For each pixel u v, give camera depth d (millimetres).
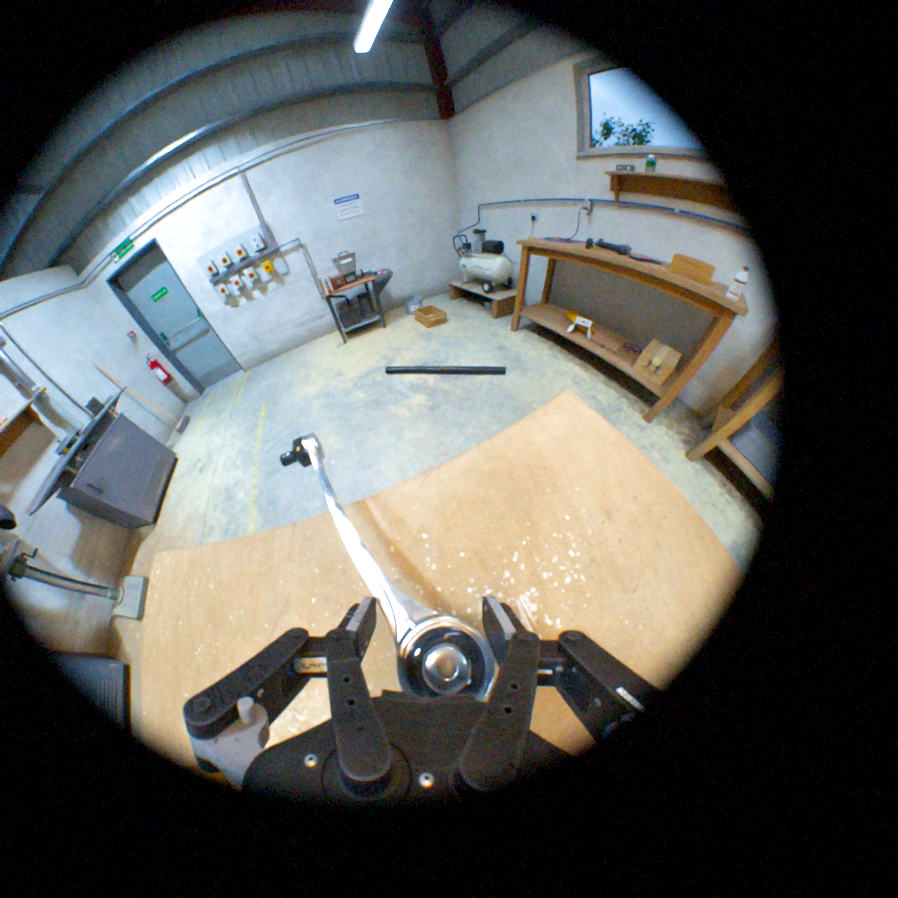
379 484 1055
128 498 959
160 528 1081
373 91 987
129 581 696
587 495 136
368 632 70
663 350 607
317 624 125
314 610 135
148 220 1081
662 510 85
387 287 2544
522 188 1171
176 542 982
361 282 1938
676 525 68
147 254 1370
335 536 188
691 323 460
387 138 1323
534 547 128
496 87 595
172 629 112
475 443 1065
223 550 192
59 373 802
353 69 777
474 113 953
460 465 210
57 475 489
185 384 2409
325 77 801
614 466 139
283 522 1005
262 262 1869
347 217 1838
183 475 1474
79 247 871
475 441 1074
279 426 1613
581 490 142
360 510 203
